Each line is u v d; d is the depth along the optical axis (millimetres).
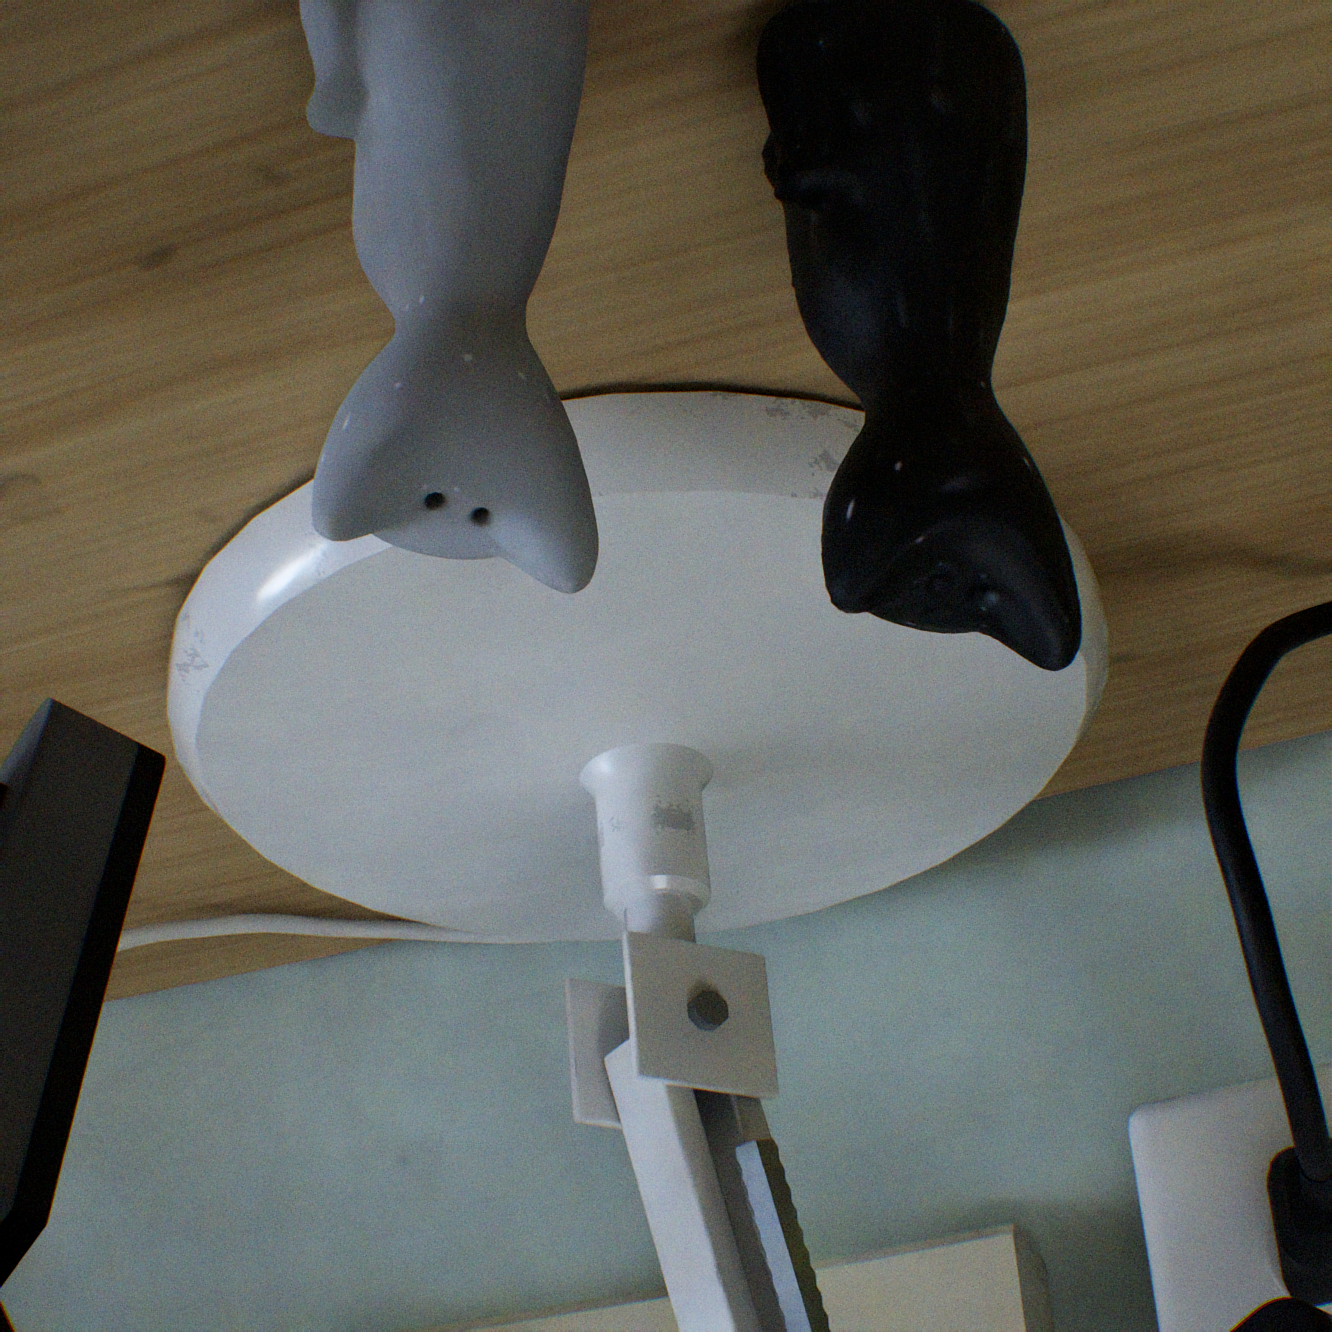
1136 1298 581
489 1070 666
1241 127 441
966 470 364
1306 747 635
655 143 436
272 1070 687
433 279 361
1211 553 557
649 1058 505
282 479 510
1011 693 554
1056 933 633
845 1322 562
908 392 379
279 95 419
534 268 373
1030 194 454
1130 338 491
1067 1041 618
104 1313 667
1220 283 478
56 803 125
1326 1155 482
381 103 371
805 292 406
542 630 517
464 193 365
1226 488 536
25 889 119
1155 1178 553
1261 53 425
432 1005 681
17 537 519
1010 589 366
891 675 541
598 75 421
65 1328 668
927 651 535
